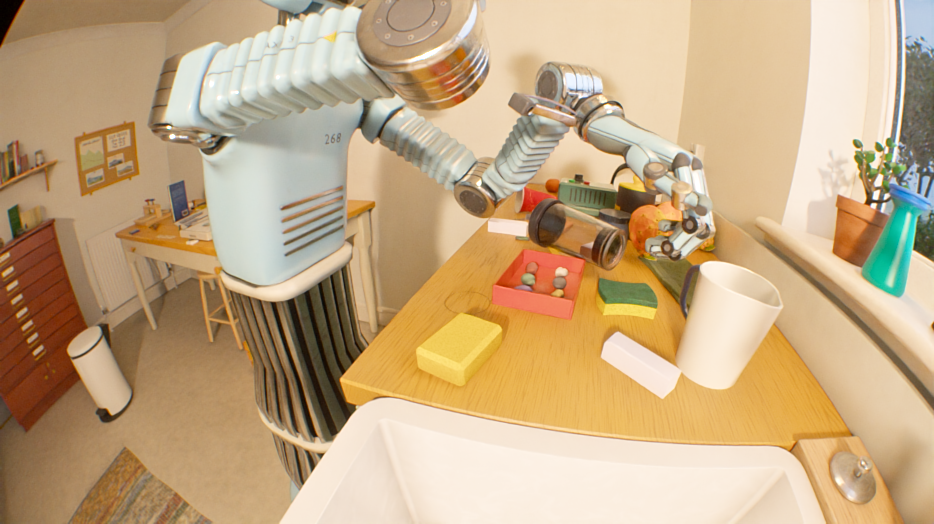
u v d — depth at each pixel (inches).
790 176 19.47
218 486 32.40
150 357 49.94
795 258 18.26
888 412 8.12
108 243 48.89
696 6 36.25
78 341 26.29
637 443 10.93
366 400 12.70
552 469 10.77
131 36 34.30
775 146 21.33
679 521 11.52
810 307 15.42
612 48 44.99
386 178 61.21
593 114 13.38
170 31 46.77
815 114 16.56
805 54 15.22
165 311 67.00
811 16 13.16
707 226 11.20
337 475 8.64
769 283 13.00
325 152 17.78
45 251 22.54
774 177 21.77
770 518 8.94
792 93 17.94
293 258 17.69
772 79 20.46
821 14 12.74
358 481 9.52
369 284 68.21
